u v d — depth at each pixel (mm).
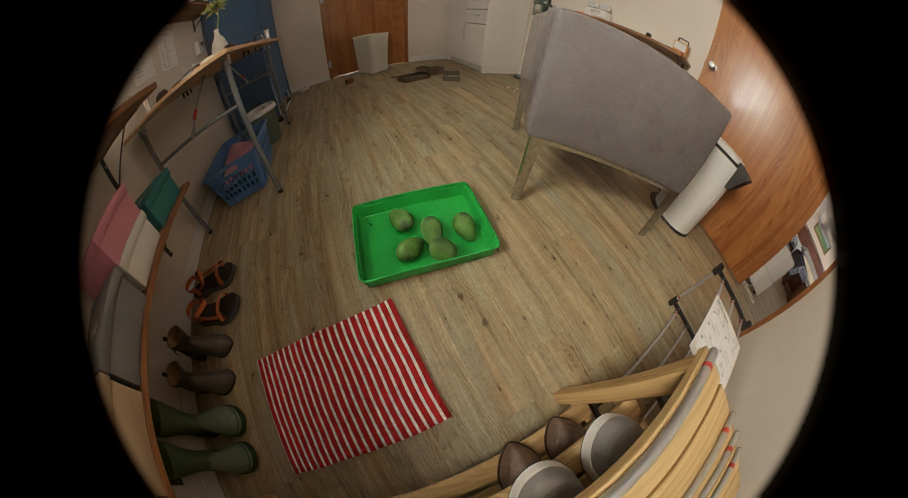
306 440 422
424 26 1860
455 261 706
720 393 131
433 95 1477
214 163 709
